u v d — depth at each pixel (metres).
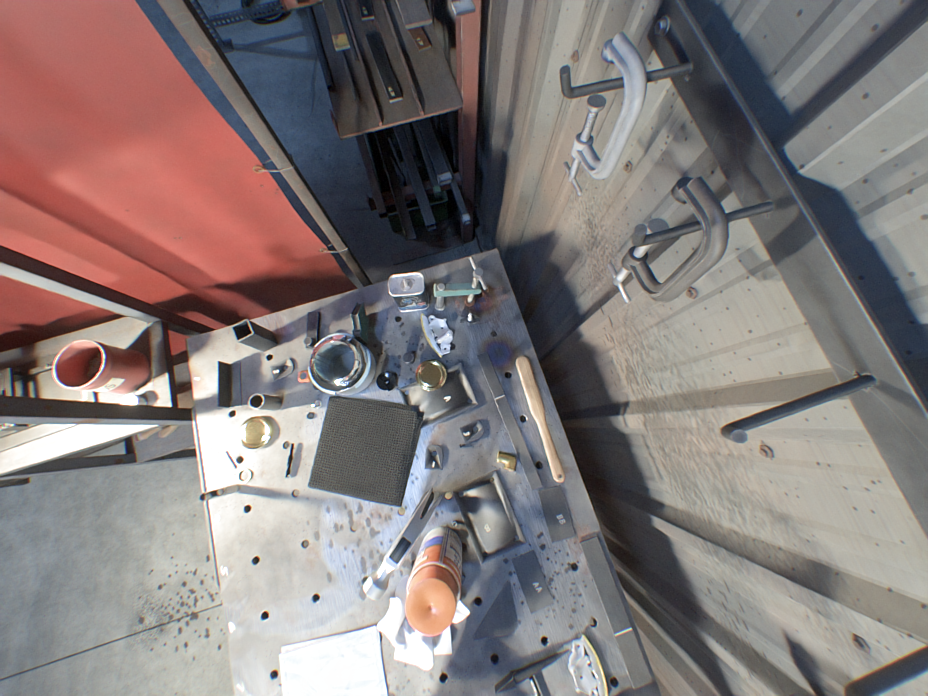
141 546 1.561
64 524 1.582
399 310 0.864
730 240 0.425
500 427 0.800
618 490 1.034
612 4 0.516
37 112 0.469
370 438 0.785
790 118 0.340
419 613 0.501
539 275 1.093
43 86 0.444
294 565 0.737
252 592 0.726
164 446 1.158
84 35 0.412
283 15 2.265
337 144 2.040
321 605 0.720
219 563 0.738
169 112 0.517
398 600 0.675
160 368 0.833
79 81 0.447
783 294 0.398
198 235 0.759
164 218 0.688
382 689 0.684
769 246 0.352
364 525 0.754
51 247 0.681
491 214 1.528
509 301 0.869
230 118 2.083
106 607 1.508
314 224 1.922
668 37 0.393
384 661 0.698
